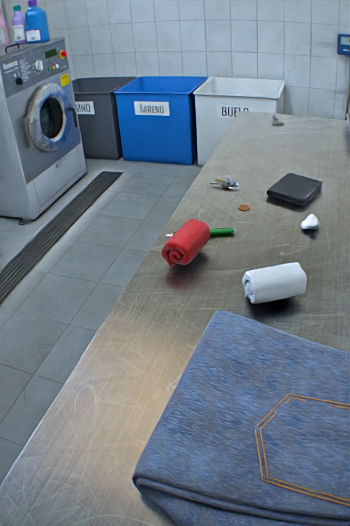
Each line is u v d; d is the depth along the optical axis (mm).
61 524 396
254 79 3048
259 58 2989
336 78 2869
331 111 3030
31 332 1837
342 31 2648
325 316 618
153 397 529
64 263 2242
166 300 677
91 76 3536
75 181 3000
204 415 449
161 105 2916
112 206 2703
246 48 2977
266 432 434
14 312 1952
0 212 2682
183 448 419
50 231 2535
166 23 3056
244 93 3141
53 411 519
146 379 553
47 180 2673
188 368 503
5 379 1626
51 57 2463
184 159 3109
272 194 916
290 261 733
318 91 2978
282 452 413
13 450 1361
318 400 459
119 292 2018
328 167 1031
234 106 2743
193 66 3201
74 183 3032
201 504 386
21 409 1505
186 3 2911
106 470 449
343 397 458
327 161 1061
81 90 3587
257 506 374
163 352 589
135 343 607
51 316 1914
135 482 416
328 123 1304
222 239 803
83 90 3581
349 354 514
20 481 439
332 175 994
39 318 1908
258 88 3079
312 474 388
